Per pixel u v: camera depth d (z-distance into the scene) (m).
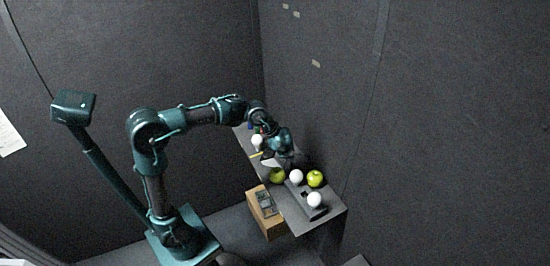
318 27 0.678
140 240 1.742
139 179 1.341
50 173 0.990
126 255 1.629
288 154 0.853
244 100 0.693
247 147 1.218
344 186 0.878
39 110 0.789
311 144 1.036
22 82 0.675
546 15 0.151
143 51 0.912
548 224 0.209
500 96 0.267
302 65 0.862
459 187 0.397
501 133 0.282
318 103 0.857
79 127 0.546
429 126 0.437
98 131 1.023
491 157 0.311
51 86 0.768
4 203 0.891
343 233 1.019
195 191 1.649
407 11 0.379
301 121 1.051
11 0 0.472
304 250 1.649
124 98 0.999
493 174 0.313
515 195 0.272
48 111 0.818
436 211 0.475
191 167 1.486
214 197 1.793
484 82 0.288
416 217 0.548
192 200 1.697
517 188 0.267
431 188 0.476
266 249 1.677
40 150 0.890
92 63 0.822
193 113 0.616
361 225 0.845
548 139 0.201
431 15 0.335
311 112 0.933
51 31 0.644
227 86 1.238
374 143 0.636
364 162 0.711
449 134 0.392
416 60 0.411
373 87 0.562
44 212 1.096
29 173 0.912
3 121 0.695
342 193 0.911
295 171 0.926
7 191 0.872
